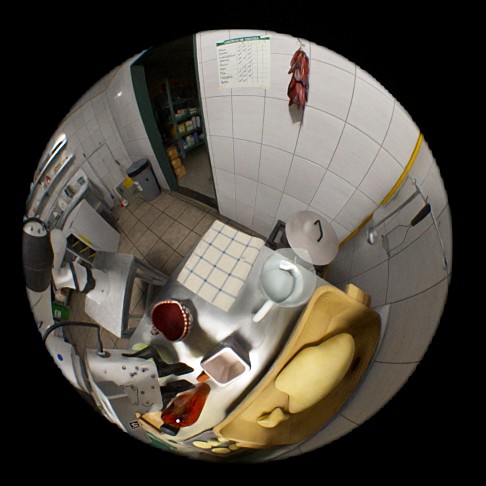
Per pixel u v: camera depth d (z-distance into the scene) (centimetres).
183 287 35.8
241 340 29.4
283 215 102.7
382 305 24.6
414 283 12.2
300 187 73.5
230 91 38.8
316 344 25.9
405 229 21.9
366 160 33.4
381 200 40.3
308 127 40.8
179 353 27.1
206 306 33.6
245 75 26.8
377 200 42.5
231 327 31.1
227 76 29.2
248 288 35.7
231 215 147.5
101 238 106.9
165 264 131.3
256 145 65.8
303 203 81.7
